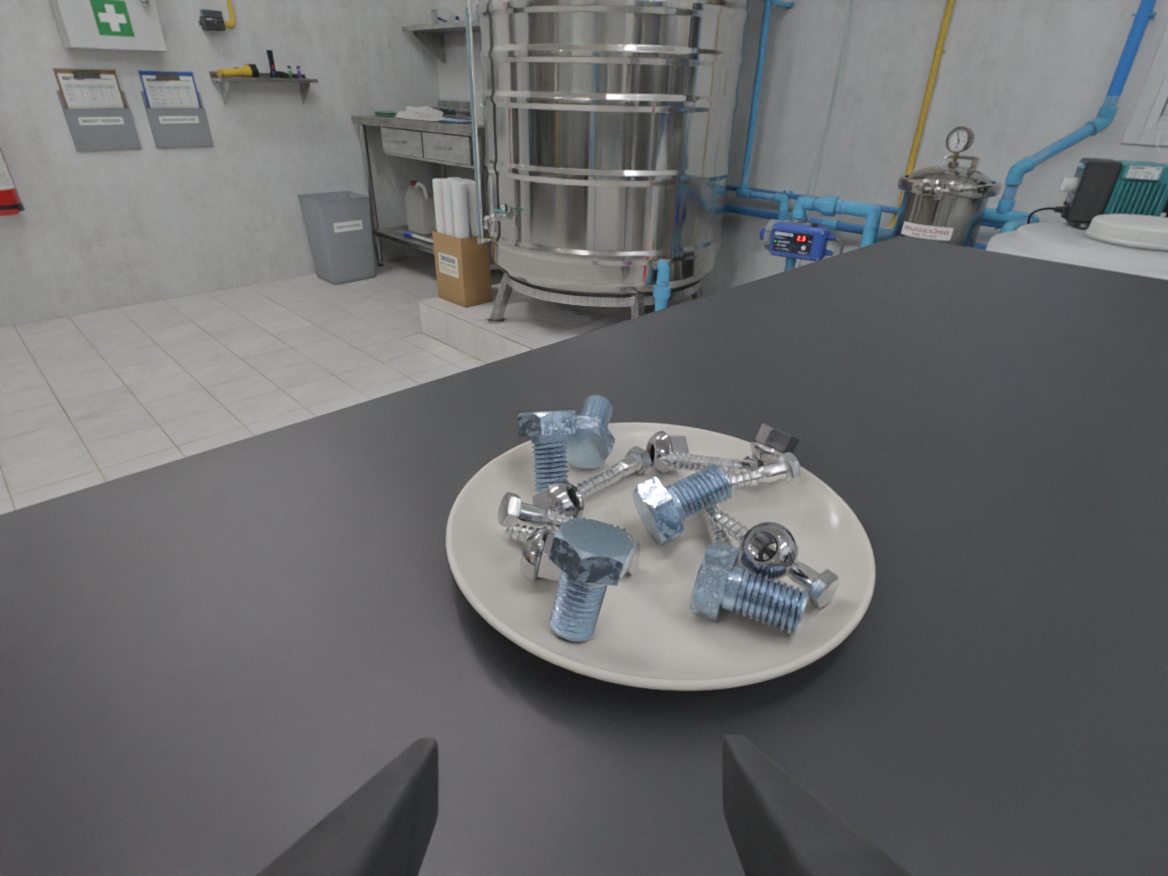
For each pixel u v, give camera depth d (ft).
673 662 0.802
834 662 0.847
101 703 0.768
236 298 11.088
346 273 11.986
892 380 1.682
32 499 5.737
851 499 1.186
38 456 6.384
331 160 12.048
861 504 1.173
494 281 12.384
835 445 1.366
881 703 0.791
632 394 1.572
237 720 0.752
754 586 0.831
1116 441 1.409
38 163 9.235
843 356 1.828
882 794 0.689
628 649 0.825
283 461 1.263
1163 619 0.929
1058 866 0.628
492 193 7.833
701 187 7.304
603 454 1.170
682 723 0.761
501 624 0.805
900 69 7.124
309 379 8.158
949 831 0.656
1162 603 0.959
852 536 0.997
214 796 0.672
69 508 1.112
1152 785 0.704
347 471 1.235
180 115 10.142
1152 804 0.685
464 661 0.835
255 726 0.745
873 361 1.798
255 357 8.762
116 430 6.883
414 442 1.340
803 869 0.245
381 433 1.372
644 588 0.928
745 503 1.124
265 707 0.768
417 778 0.329
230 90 10.538
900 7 6.933
